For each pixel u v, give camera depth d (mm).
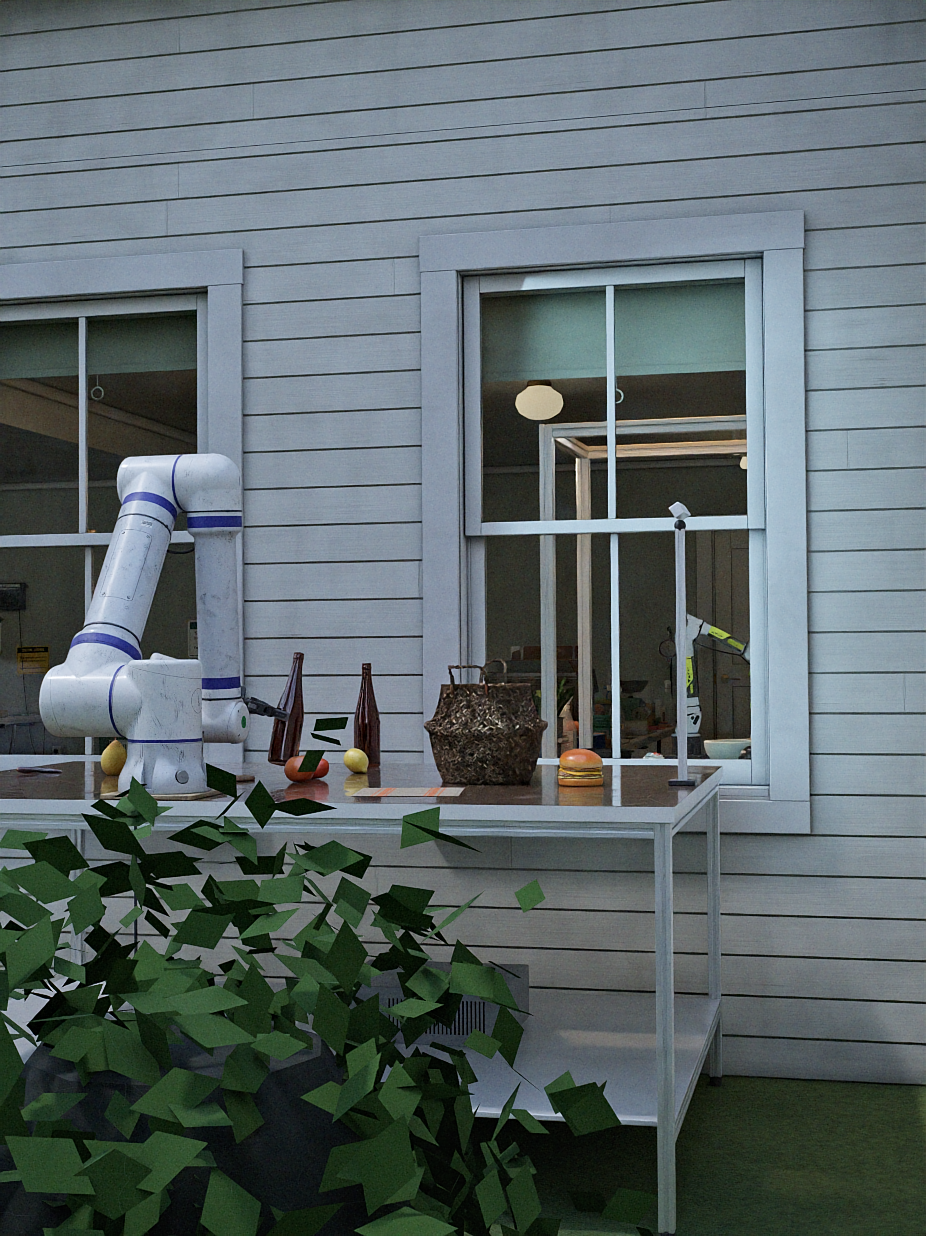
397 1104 1705
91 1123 1833
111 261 5052
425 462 4806
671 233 4655
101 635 3675
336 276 4904
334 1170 1811
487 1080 3627
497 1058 3827
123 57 5081
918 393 4508
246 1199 1617
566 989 4694
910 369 4515
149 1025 1728
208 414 4967
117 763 4281
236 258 4958
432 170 4843
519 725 3875
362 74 4900
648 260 4689
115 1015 1965
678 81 4681
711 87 4659
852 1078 4506
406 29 4872
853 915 4515
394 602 4839
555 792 3646
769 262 4590
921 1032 4467
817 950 4535
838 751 4535
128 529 3857
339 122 4913
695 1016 4263
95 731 3620
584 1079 3630
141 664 3562
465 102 4825
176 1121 1655
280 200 4951
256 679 4933
